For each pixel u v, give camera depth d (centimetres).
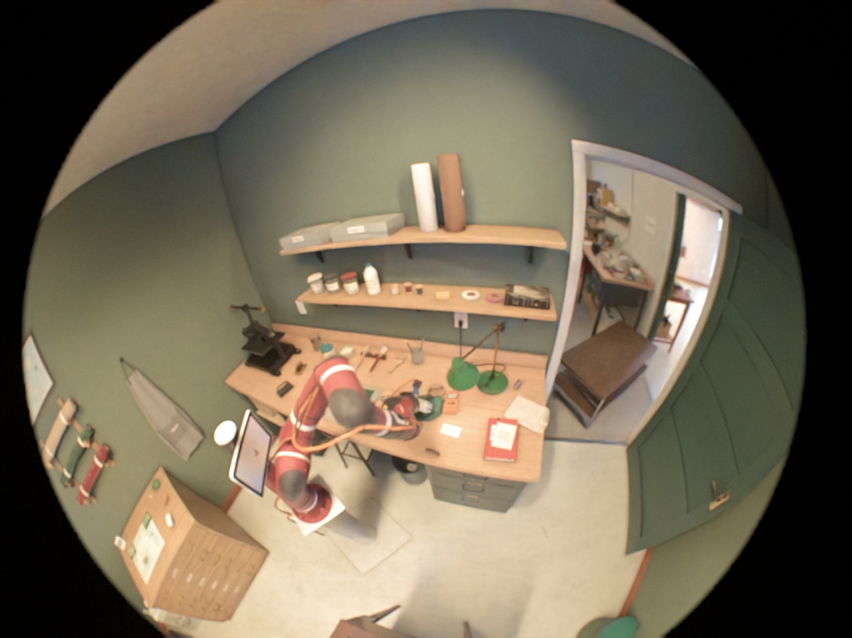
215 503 138.5
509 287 110.4
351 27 43.2
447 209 91.6
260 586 94.1
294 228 139.4
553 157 73.2
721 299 56.2
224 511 144.8
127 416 78.5
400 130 86.7
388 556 127.3
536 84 53.8
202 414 142.9
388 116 83.2
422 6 31.4
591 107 50.4
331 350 167.7
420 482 172.1
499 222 100.4
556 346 125.2
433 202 95.4
